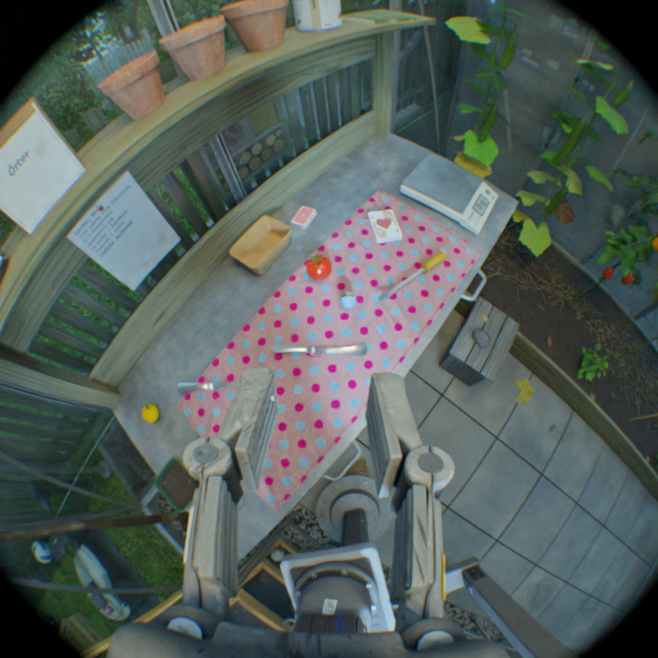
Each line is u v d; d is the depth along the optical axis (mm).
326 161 755
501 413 1329
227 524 65
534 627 147
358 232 700
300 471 538
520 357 1377
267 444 106
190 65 240
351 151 807
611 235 924
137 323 577
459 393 1384
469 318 1210
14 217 174
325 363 602
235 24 234
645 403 1066
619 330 1236
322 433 560
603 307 1292
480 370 1179
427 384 1416
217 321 654
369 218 696
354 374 592
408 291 640
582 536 1012
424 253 668
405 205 720
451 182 685
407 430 89
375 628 312
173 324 662
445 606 1011
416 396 1400
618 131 417
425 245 675
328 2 258
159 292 585
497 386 1375
